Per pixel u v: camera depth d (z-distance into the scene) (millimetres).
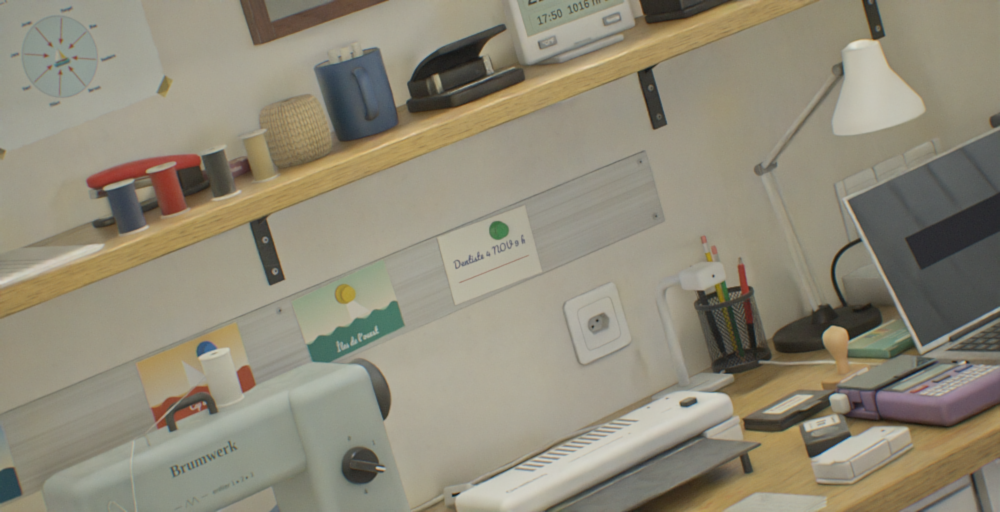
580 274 3491
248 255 3217
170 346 3151
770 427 3213
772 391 3392
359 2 3282
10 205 3046
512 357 3430
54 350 3075
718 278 3378
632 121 3541
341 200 3290
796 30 3701
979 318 3353
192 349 3166
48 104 3072
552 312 3466
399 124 3156
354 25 3303
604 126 3515
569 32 3313
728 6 3365
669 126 3575
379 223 3321
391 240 3330
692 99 3598
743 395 3413
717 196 3620
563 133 3478
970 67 3884
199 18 3184
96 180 3009
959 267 3363
